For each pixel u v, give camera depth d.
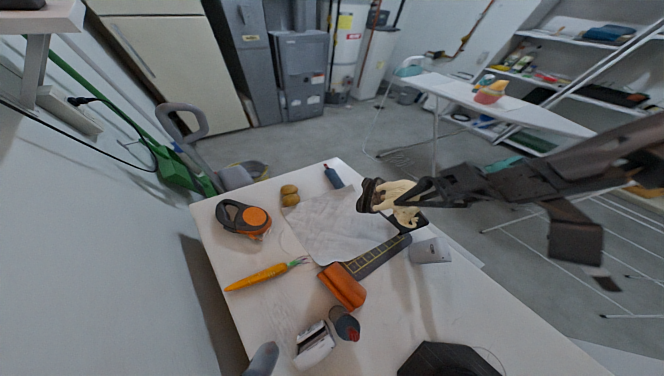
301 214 0.527
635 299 1.127
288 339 0.345
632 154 0.140
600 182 0.139
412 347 0.345
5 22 0.215
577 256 0.140
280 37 1.483
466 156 2.017
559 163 0.150
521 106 1.033
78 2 0.350
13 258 0.199
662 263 1.290
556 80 1.617
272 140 2.055
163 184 0.684
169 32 1.204
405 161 1.913
